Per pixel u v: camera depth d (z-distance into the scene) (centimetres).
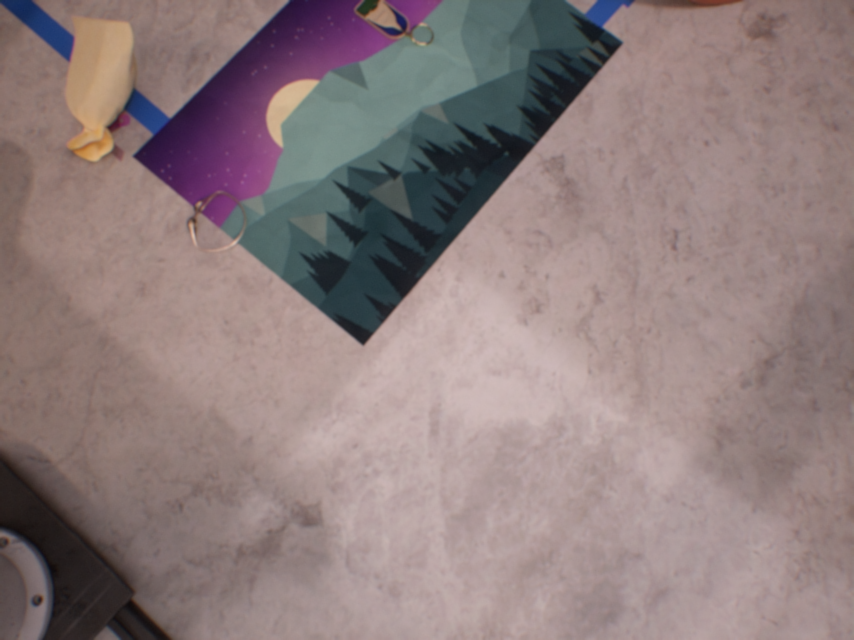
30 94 65.3
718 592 57.9
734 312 63.2
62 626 53.0
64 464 58.2
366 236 63.4
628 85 67.9
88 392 59.5
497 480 59.2
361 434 59.6
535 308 62.6
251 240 62.9
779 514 59.4
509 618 56.8
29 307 60.9
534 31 68.7
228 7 68.1
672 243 64.5
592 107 67.2
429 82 67.1
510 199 64.8
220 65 66.7
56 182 63.5
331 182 64.4
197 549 57.1
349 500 58.4
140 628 53.8
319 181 64.4
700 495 59.5
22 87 65.5
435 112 66.4
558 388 61.1
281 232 63.2
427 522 58.2
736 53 69.1
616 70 68.2
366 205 64.1
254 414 59.6
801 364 62.4
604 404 60.9
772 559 58.6
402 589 57.0
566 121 66.8
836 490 60.1
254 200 63.8
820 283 64.1
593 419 60.6
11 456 58.2
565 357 61.7
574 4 69.6
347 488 58.6
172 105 65.6
